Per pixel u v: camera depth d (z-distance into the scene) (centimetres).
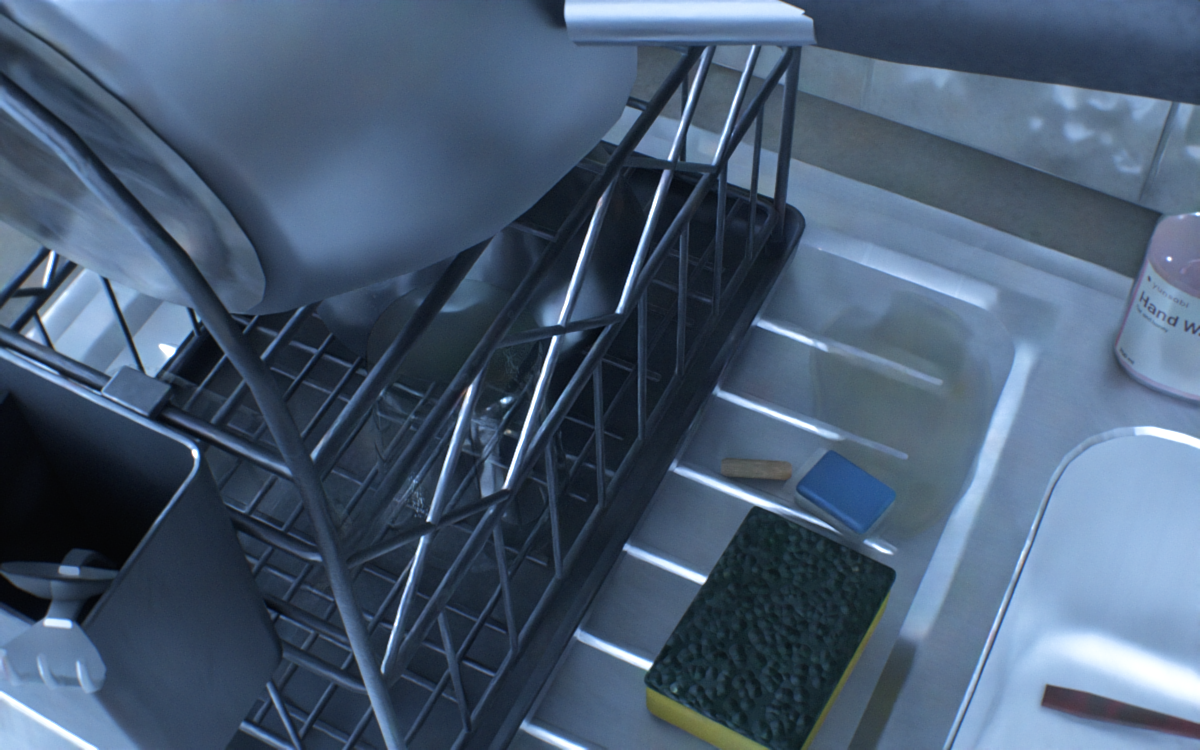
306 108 29.4
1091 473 68.2
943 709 58.6
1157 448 67.3
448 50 29.9
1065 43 27.5
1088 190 76.2
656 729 58.9
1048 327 70.4
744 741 56.2
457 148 32.1
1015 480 65.2
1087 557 73.6
